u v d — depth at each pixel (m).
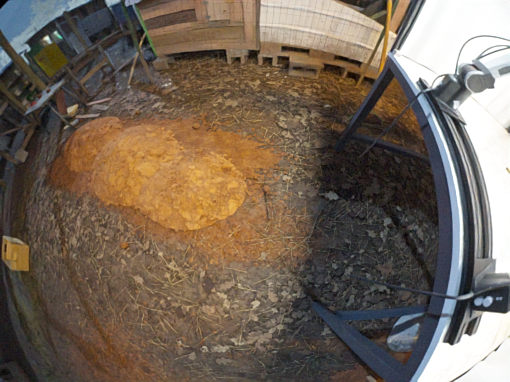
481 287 0.120
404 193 1.121
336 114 1.348
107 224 1.037
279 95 1.412
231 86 1.460
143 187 1.070
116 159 1.034
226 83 1.479
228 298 0.910
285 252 1.000
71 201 1.091
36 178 1.174
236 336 0.827
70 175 1.169
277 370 0.732
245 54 1.477
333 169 1.167
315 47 1.265
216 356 0.768
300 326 0.841
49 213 1.046
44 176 1.167
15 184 1.164
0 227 0.916
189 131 1.273
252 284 0.941
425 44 0.321
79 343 0.652
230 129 1.280
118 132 1.278
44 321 0.639
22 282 0.740
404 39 0.335
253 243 1.018
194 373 0.703
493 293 0.090
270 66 1.584
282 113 1.336
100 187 1.079
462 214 0.216
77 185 1.134
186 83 1.488
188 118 1.320
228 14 0.967
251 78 1.504
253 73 1.530
